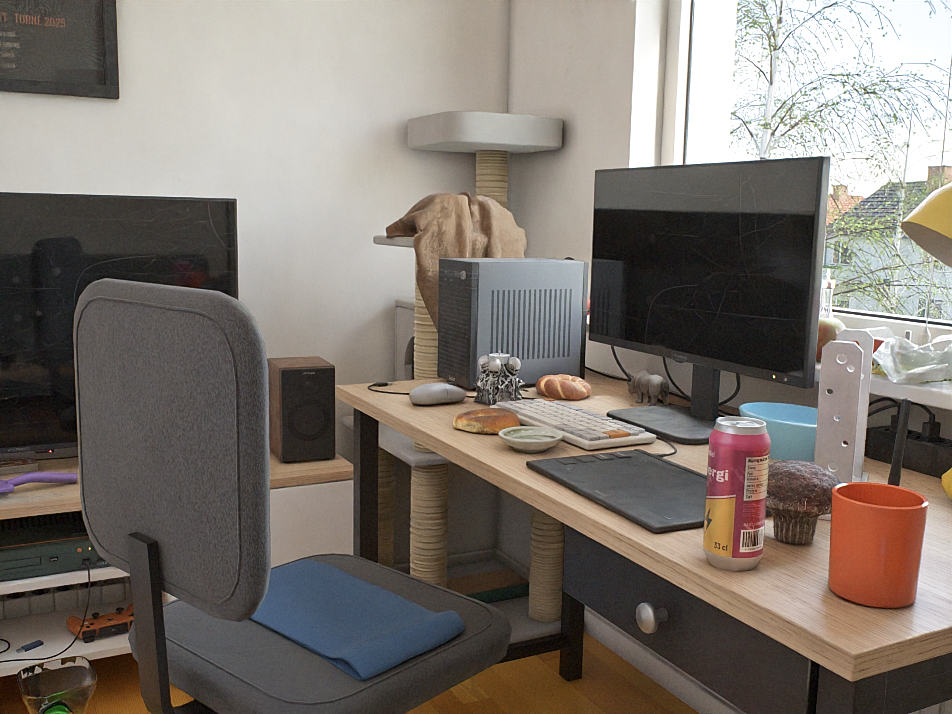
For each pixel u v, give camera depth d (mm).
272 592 1473
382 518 2524
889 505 886
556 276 1874
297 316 2494
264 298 2446
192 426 1092
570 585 1168
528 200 2614
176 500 1130
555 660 2279
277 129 2400
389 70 2515
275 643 1319
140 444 1170
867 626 798
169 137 2282
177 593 1173
